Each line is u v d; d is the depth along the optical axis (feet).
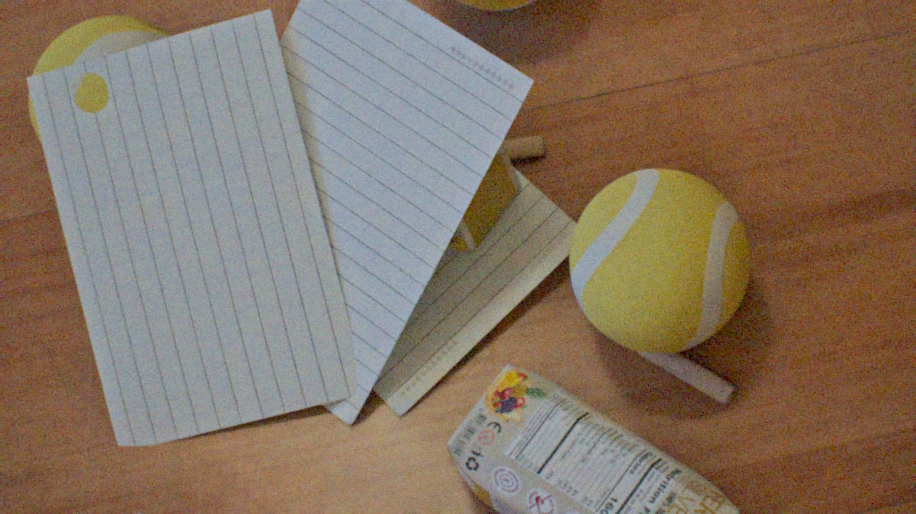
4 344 2.761
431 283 2.706
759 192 2.718
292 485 2.626
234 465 2.647
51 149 2.685
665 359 2.606
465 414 2.638
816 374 2.601
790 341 2.624
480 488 2.494
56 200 2.685
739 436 2.580
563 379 2.642
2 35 2.974
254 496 2.626
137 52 2.672
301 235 2.648
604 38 2.845
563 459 2.449
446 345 2.668
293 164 2.650
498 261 2.699
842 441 2.559
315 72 2.652
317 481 2.624
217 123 2.658
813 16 2.820
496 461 2.460
